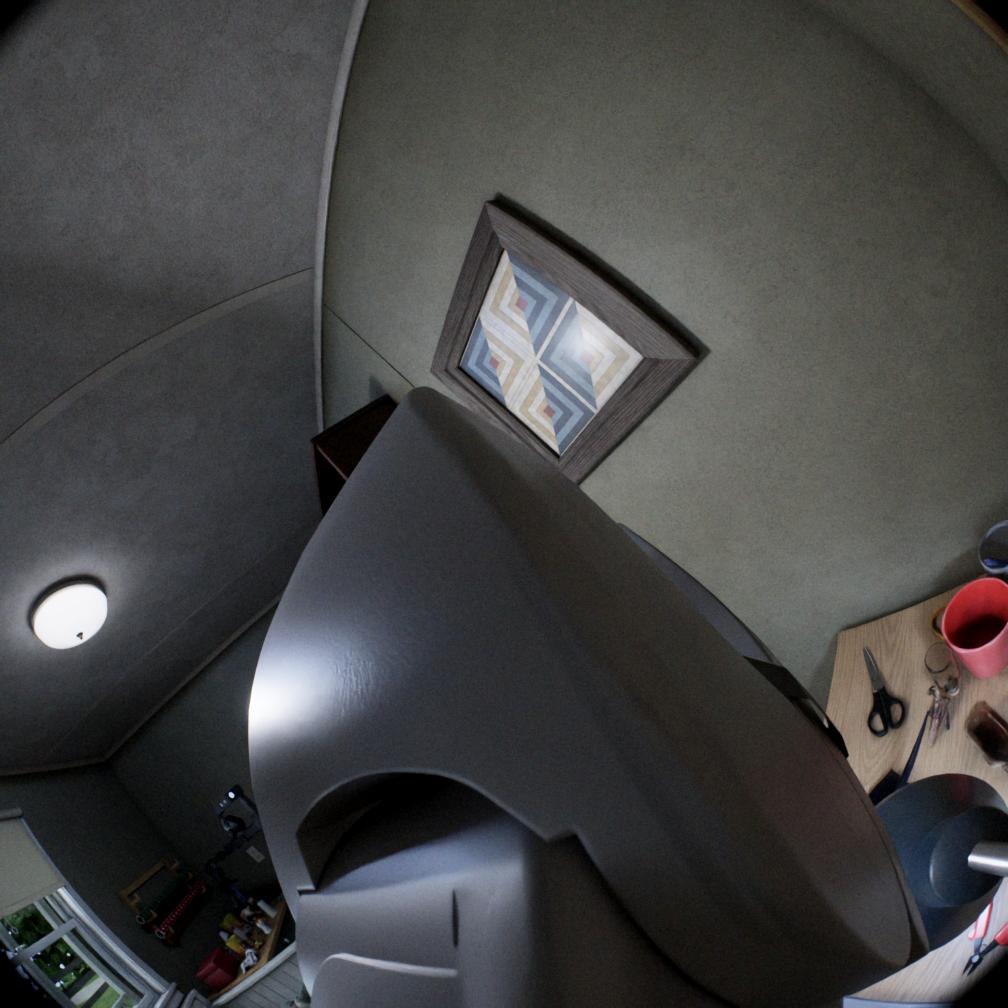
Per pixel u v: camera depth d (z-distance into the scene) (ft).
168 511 3.365
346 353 3.436
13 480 1.407
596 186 1.380
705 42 0.699
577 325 1.871
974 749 0.522
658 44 0.798
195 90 0.971
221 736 5.982
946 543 1.107
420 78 1.374
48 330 1.216
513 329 2.130
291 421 4.330
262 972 1.834
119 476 2.482
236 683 6.676
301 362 3.737
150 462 2.755
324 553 0.191
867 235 0.829
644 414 1.958
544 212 1.600
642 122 1.079
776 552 1.860
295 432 4.560
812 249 1.010
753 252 1.171
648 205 1.310
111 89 0.566
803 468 1.526
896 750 0.878
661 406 1.867
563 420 2.308
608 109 1.109
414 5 1.025
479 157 1.571
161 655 4.895
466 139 1.532
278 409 3.966
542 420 2.413
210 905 3.432
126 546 3.007
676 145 1.074
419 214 2.010
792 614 1.983
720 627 0.242
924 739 0.782
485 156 1.552
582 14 0.823
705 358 1.576
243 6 0.683
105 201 1.057
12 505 1.462
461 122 1.474
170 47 0.622
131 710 4.796
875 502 1.330
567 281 1.690
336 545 0.178
